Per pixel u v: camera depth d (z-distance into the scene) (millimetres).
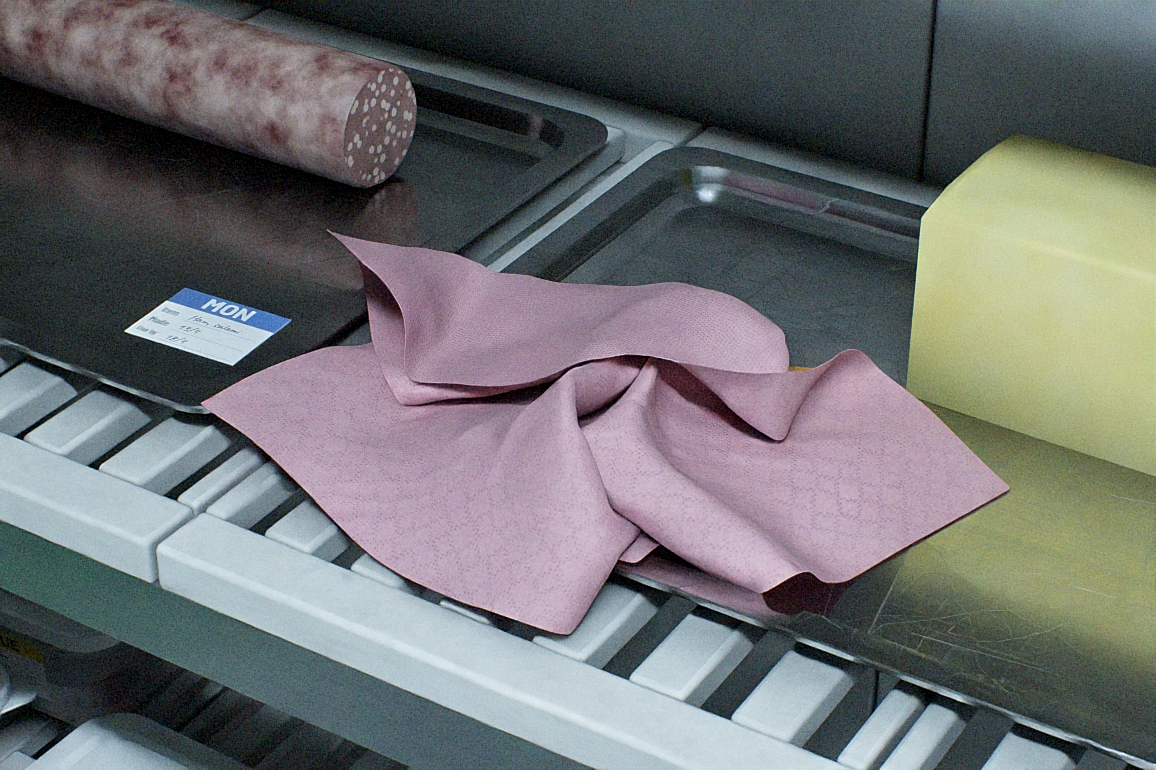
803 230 1128
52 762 1333
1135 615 871
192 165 1188
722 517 860
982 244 945
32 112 1242
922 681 813
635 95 1269
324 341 1009
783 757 808
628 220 1119
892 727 823
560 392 879
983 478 941
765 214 1139
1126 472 952
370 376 977
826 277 1089
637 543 881
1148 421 939
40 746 1510
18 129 1224
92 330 1049
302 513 933
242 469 961
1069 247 927
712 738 817
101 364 991
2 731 1504
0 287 1082
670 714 828
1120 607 875
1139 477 949
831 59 1191
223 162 1191
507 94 1220
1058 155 996
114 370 987
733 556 855
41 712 1520
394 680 871
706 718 826
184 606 926
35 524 951
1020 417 973
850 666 854
